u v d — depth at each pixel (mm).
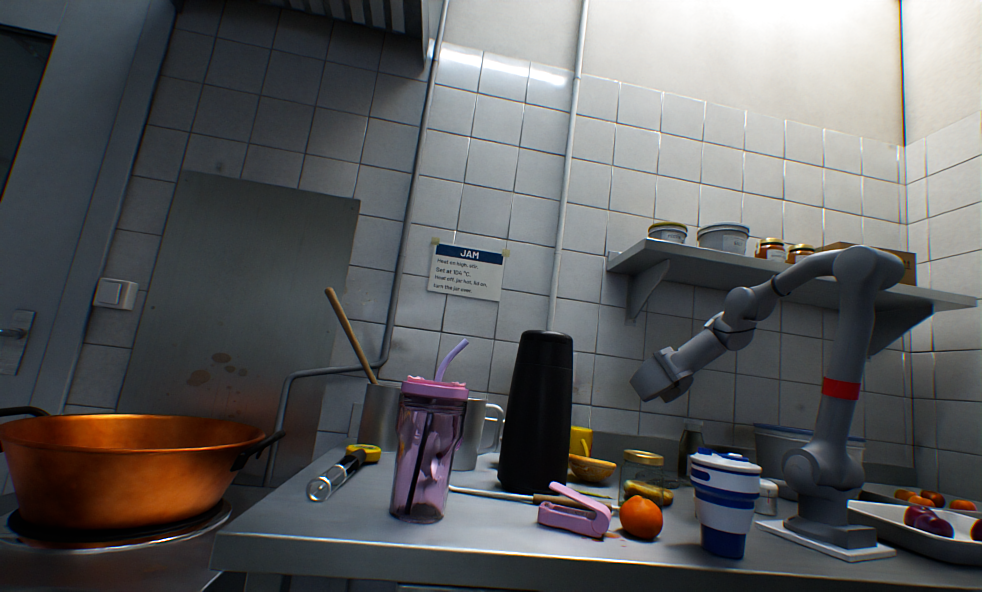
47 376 1012
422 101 1270
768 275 1129
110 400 1037
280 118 1199
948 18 1443
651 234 1176
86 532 654
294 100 1212
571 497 585
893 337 1289
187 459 695
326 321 1137
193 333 1084
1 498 780
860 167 1479
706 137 1401
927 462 1309
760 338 1326
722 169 1393
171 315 1083
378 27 1181
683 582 505
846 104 1513
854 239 1432
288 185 1175
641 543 568
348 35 1265
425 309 1183
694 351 927
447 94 1285
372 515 544
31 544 617
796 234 1400
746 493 550
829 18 1558
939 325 1332
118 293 1036
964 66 1373
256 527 462
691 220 1349
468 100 1293
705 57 1450
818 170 1450
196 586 578
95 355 1046
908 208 1476
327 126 1216
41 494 630
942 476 1266
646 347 1265
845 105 1511
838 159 1469
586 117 1346
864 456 1325
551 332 781
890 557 648
